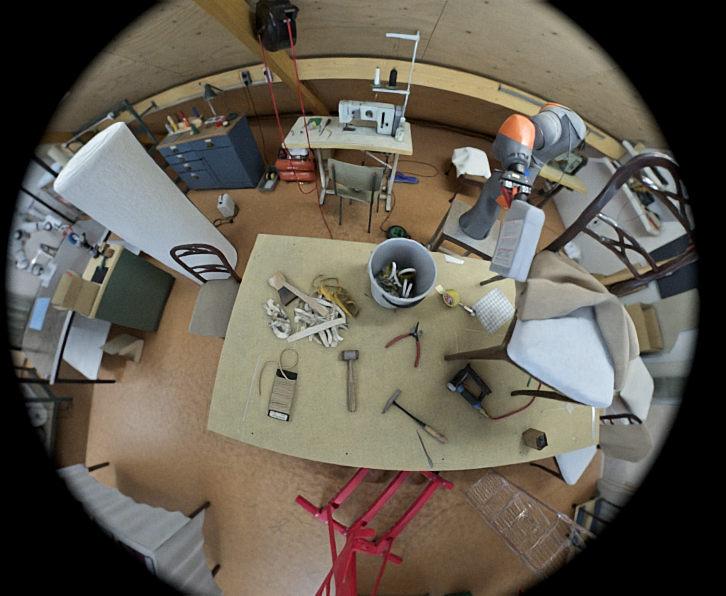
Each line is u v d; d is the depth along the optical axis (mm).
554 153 577
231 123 1587
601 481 966
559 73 722
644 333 857
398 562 886
